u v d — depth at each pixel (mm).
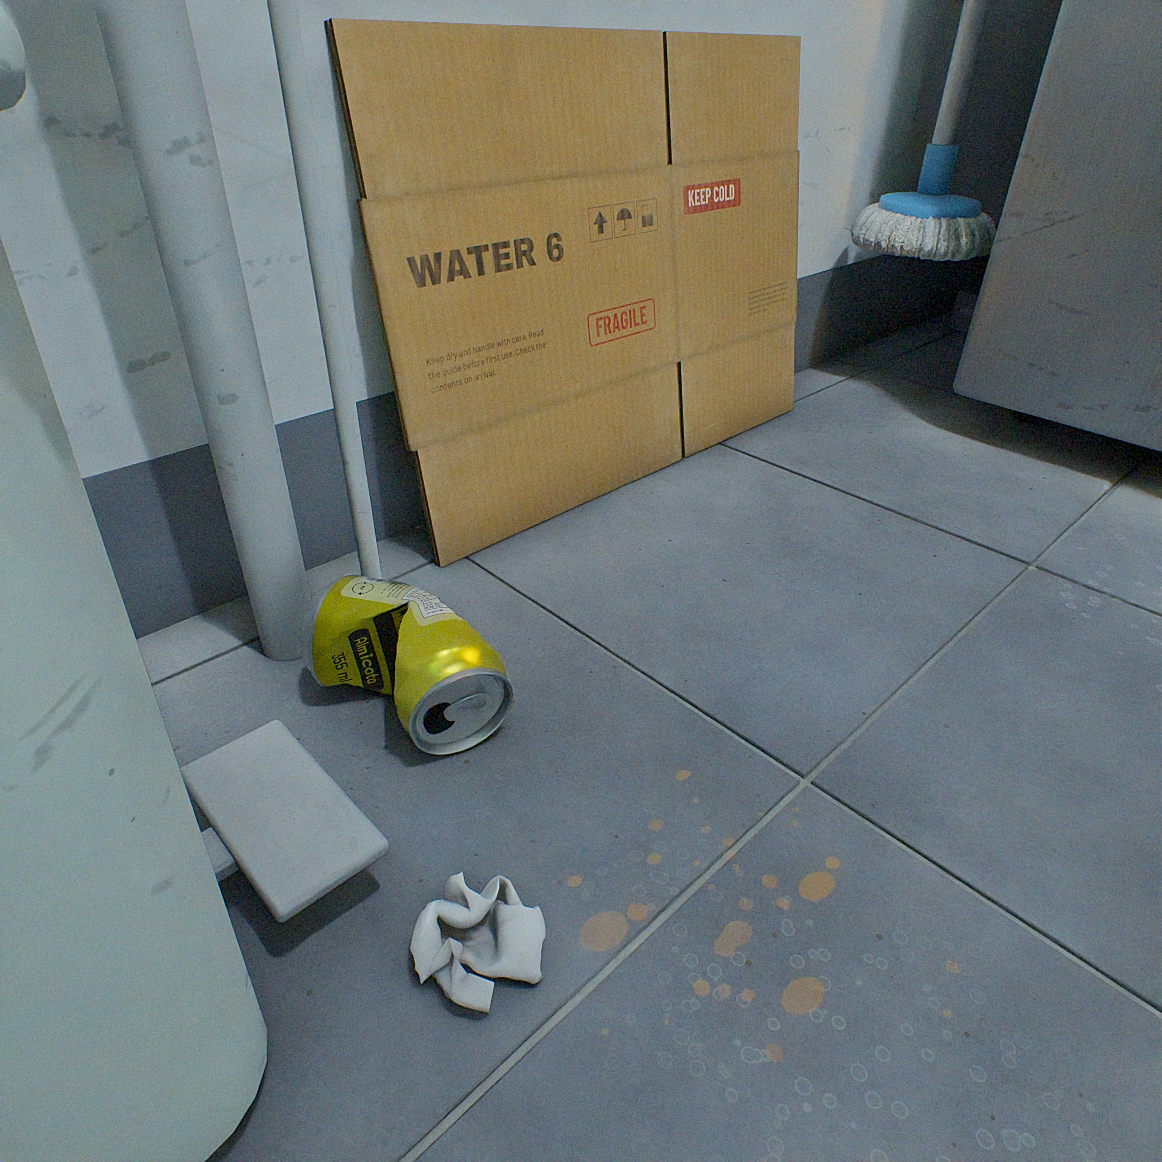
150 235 410
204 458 477
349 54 430
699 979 319
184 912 208
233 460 405
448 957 304
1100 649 500
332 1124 274
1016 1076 290
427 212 486
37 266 382
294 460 519
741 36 631
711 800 395
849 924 340
